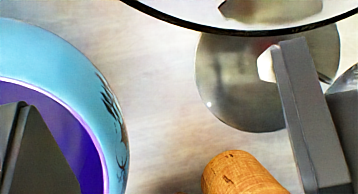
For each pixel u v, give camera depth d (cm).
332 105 11.3
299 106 10.4
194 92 28.6
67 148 27.0
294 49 11.6
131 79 27.6
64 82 20.7
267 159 30.7
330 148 9.5
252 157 29.6
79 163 27.1
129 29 26.9
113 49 26.9
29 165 12.0
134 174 29.0
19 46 20.8
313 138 9.7
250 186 26.3
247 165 28.1
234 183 27.0
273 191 25.6
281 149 30.7
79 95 20.9
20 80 19.8
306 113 10.2
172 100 28.4
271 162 30.8
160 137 28.8
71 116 26.6
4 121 12.2
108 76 27.2
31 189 11.8
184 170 29.6
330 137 9.7
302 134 10.0
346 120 11.0
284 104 10.7
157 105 28.3
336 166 9.2
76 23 26.2
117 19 26.6
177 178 29.6
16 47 20.6
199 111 28.9
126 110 27.9
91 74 22.3
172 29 27.4
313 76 10.9
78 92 20.9
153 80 27.9
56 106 26.4
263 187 26.0
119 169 22.1
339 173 9.1
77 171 27.1
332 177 9.1
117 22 26.6
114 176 21.8
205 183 29.3
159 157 29.1
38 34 22.0
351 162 10.2
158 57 27.6
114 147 21.8
